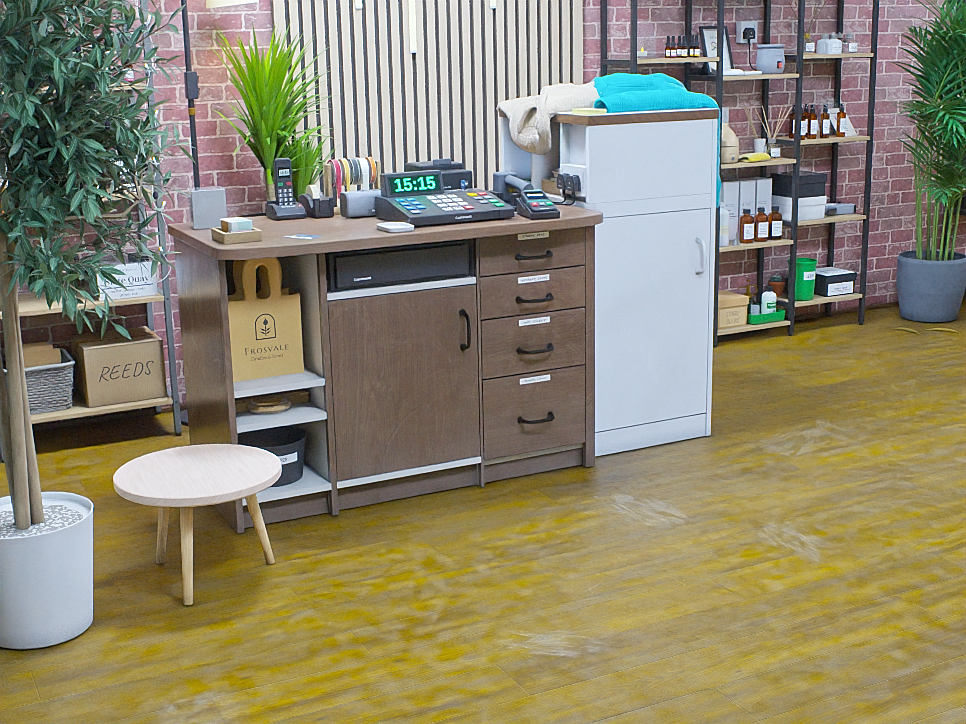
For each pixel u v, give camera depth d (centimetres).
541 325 373.2
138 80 259.6
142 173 268.2
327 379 346.6
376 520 352.8
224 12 440.6
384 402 355.7
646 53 497.2
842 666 265.7
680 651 274.1
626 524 345.9
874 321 577.4
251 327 344.8
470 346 364.2
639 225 389.5
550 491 372.2
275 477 307.1
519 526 346.2
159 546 324.1
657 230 392.9
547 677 264.4
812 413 441.5
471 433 370.3
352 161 378.5
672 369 406.5
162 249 416.3
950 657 268.2
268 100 419.1
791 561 319.1
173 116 440.3
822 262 584.3
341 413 350.6
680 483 376.2
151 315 449.0
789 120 558.9
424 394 360.8
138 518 357.9
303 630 287.9
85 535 283.3
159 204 412.8
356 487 360.7
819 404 451.9
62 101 253.5
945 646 273.0
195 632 287.9
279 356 350.4
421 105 477.3
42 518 285.6
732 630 283.1
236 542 339.3
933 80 545.7
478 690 259.8
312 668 270.3
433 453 366.1
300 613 296.5
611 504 360.8
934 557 319.2
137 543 339.9
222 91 446.1
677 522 346.4
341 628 288.5
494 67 488.7
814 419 434.7
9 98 247.1
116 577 318.4
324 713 252.1
